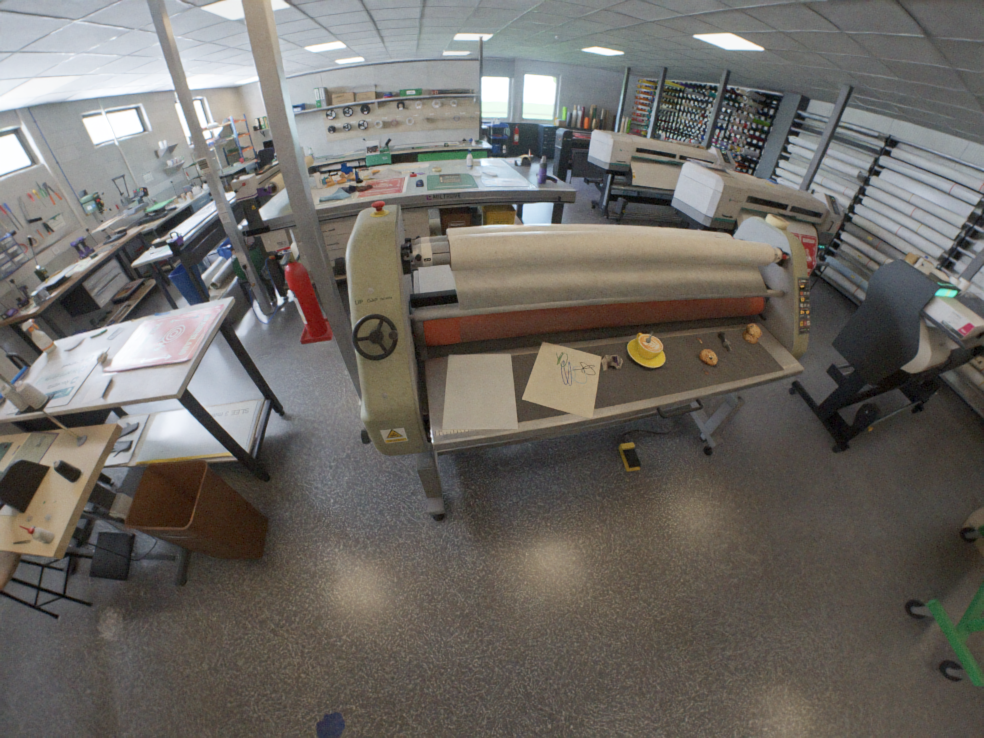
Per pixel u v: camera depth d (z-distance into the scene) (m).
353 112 4.252
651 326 1.227
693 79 4.990
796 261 1.060
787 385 2.178
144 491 0.979
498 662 1.083
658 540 1.435
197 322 1.256
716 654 1.006
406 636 1.152
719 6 1.412
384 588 1.298
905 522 1.227
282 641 1.071
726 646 1.021
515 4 2.230
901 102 1.555
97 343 1.173
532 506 1.605
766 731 0.723
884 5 0.623
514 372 1.030
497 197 2.539
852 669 0.787
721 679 0.924
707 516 1.497
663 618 1.162
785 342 1.164
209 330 1.214
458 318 1.037
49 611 0.817
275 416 1.968
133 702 0.719
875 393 1.840
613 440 1.879
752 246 1.023
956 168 1.607
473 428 0.883
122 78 1.952
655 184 3.887
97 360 1.039
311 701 0.911
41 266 1.838
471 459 1.802
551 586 1.316
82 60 1.189
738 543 1.366
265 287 2.812
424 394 0.974
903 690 0.632
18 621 0.750
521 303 0.956
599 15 2.289
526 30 3.281
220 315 1.293
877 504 1.360
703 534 1.429
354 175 3.100
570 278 0.996
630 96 7.095
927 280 0.851
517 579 1.344
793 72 2.260
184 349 1.121
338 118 4.263
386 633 1.154
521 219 3.982
